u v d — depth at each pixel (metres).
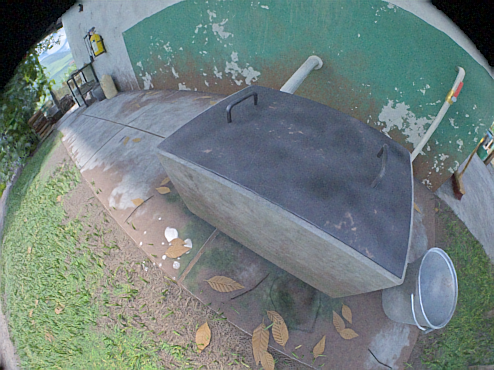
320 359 0.415
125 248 0.571
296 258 0.398
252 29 0.542
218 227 0.574
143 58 0.944
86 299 0.471
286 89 0.541
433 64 0.215
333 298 0.497
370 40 0.335
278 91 0.479
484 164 1.191
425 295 0.408
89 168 0.799
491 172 1.156
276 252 0.444
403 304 0.354
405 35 0.198
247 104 0.431
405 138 0.623
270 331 0.462
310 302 0.495
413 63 0.291
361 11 0.219
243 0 0.366
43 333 0.339
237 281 0.527
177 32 0.647
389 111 0.578
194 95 1.096
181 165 0.344
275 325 0.465
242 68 0.816
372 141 0.372
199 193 0.419
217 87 1.034
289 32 0.494
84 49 0.788
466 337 0.309
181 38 0.697
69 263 0.531
